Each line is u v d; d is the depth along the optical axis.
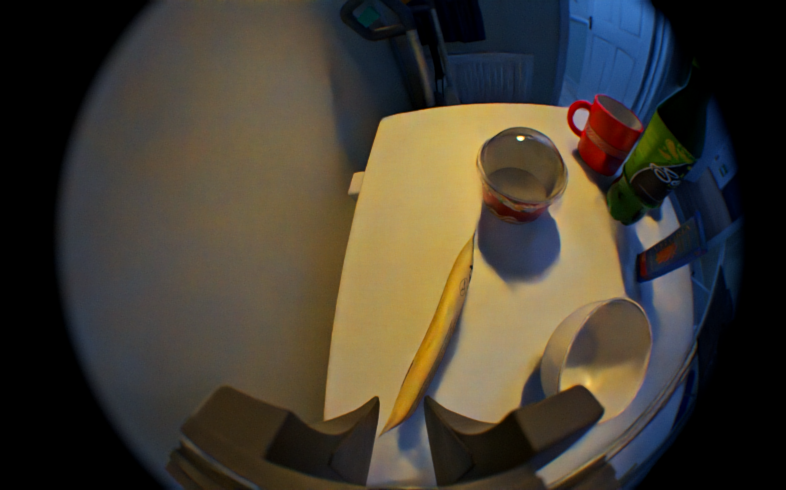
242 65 0.143
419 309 0.196
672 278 0.080
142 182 0.069
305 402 0.251
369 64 0.503
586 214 0.170
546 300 0.157
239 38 0.115
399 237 0.236
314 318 0.317
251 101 0.179
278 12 0.145
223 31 0.085
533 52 0.558
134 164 0.055
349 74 0.401
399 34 0.288
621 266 0.131
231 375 0.145
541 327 0.148
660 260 0.077
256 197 0.216
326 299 0.354
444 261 0.208
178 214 0.114
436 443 0.059
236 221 0.188
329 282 0.367
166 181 0.096
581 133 0.180
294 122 0.265
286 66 0.216
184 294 0.116
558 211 0.185
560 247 0.170
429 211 0.238
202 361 0.115
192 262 0.130
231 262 0.180
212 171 0.150
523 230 0.192
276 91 0.214
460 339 0.171
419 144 0.292
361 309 0.214
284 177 0.261
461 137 0.273
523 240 0.188
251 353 0.184
